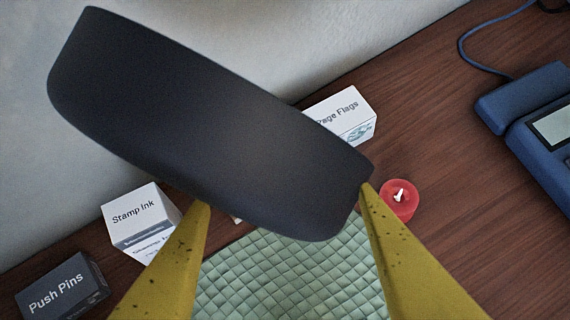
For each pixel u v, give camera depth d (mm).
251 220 159
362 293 421
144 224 379
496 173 463
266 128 148
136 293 144
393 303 136
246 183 149
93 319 432
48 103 329
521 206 446
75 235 471
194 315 424
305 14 412
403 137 490
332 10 429
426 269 144
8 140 335
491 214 445
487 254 428
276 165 151
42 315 409
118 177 446
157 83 144
